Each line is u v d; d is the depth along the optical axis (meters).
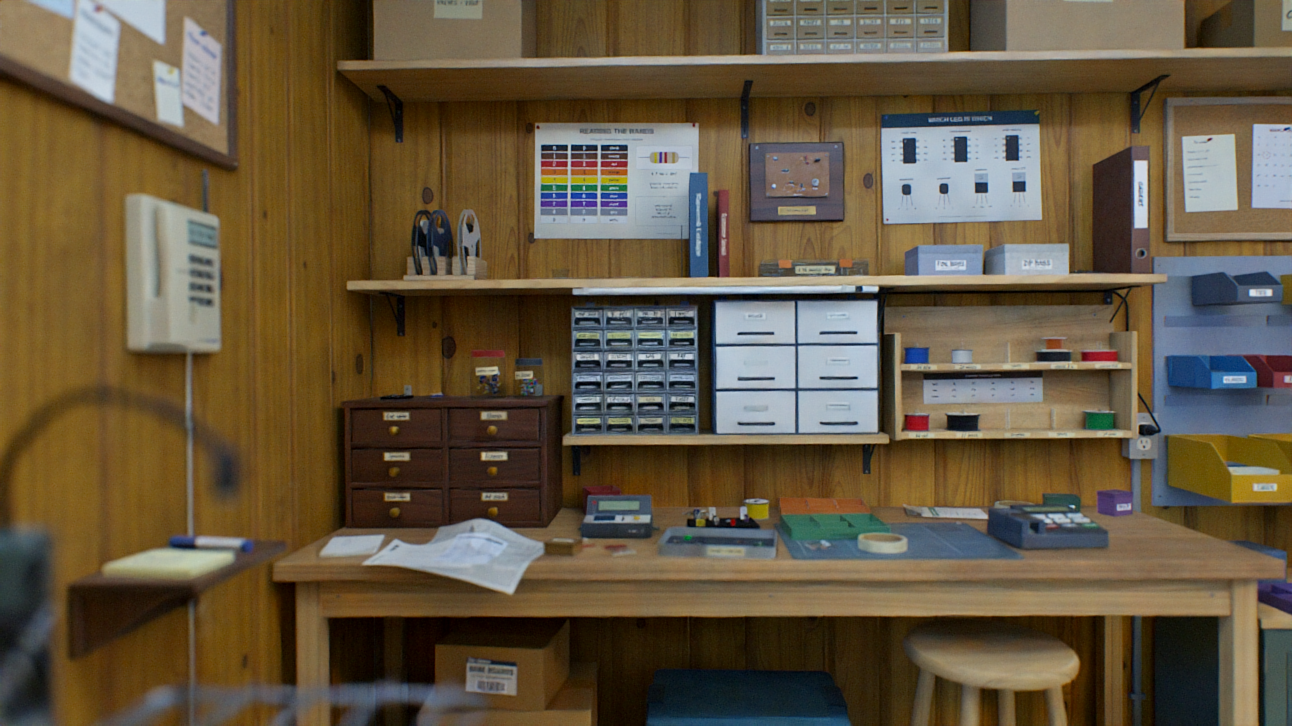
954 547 1.609
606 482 2.082
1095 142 2.052
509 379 2.085
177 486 1.278
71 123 1.059
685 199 2.070
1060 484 2.060
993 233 2.059
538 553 1.590
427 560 1.539
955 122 2.056
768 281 1.871
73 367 1.060
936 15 1.905
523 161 2.084
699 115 2.070
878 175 2.064
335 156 1.881
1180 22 1.817
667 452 2.079
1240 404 2.036
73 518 1.058
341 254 1.910
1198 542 1.646
